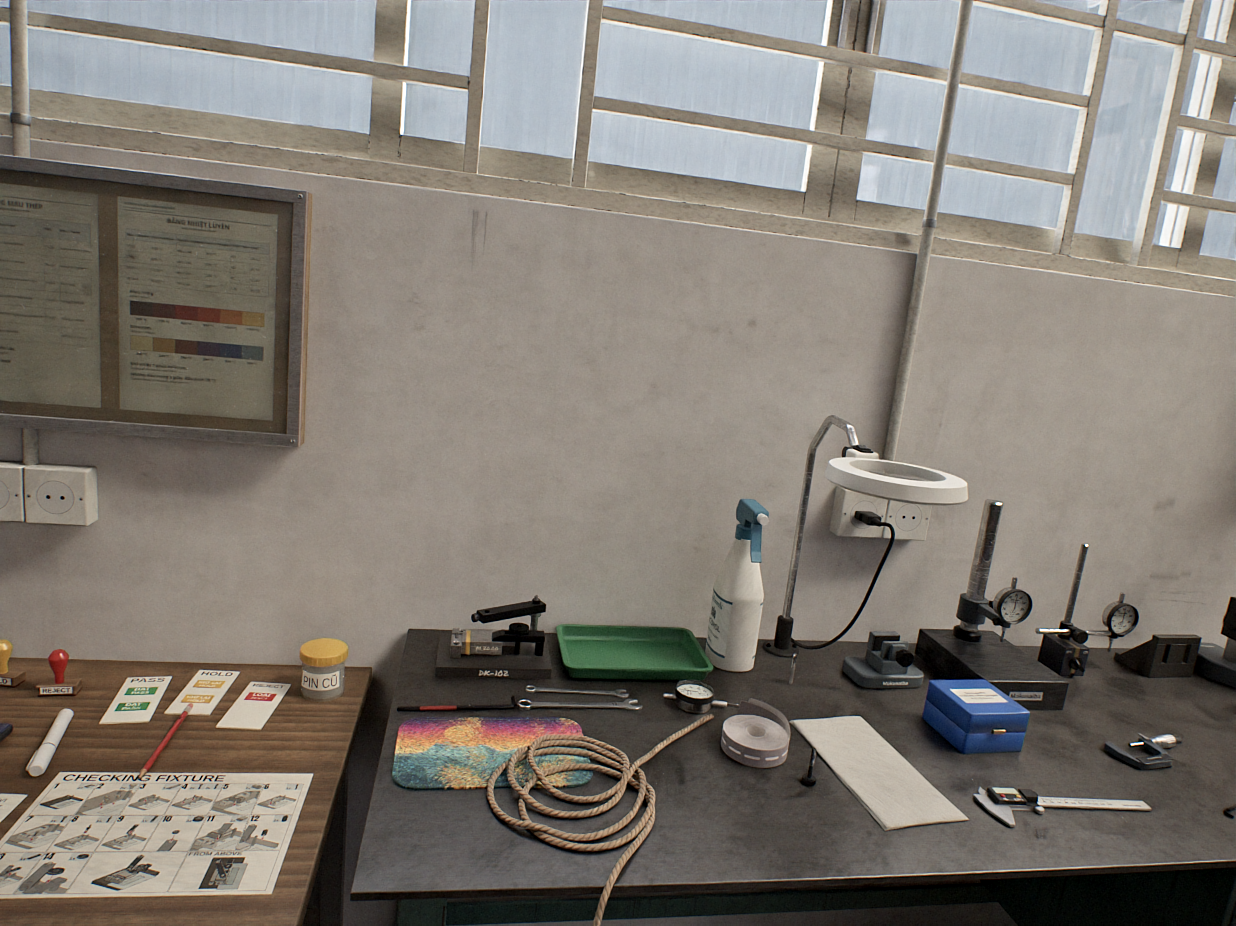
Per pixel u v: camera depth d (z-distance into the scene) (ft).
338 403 3.960
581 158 3.954
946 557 4.744
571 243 3.991
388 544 4.152
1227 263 4.964
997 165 4.337
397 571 4.191
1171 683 4.611
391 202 3.807
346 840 4.465
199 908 2.532
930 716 3.805
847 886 5.137
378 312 3.902
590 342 4.111
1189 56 4.388
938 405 4.525
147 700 3.678
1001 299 4.454
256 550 4.042
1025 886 4.453
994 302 4.451
